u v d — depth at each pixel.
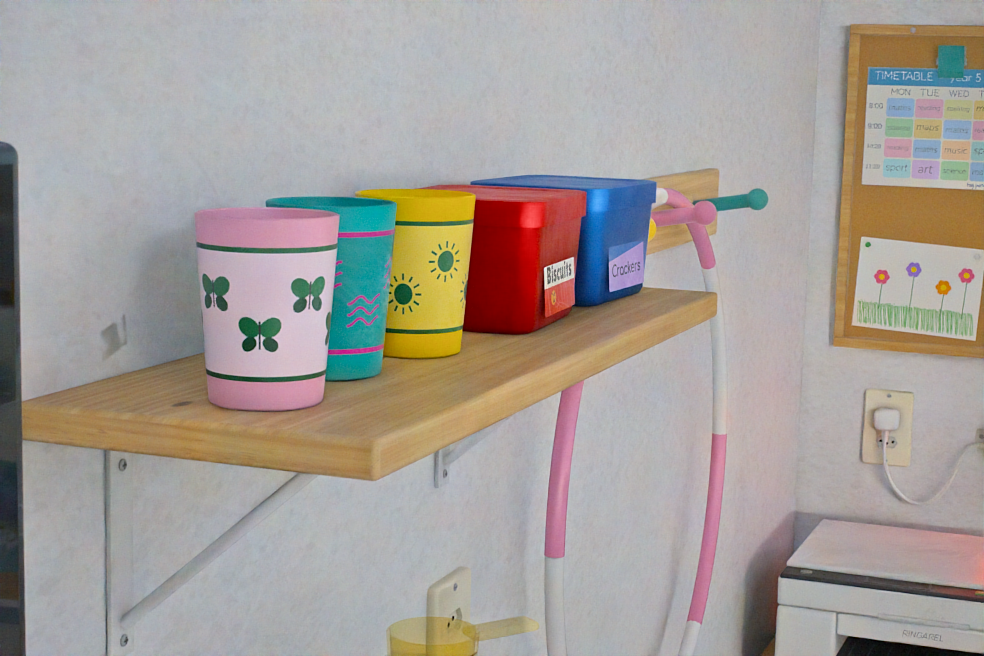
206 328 0.871
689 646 2.030
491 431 1.386
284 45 1.112
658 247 1.896
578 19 1.644
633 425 1.924
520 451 1.586
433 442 0.868
